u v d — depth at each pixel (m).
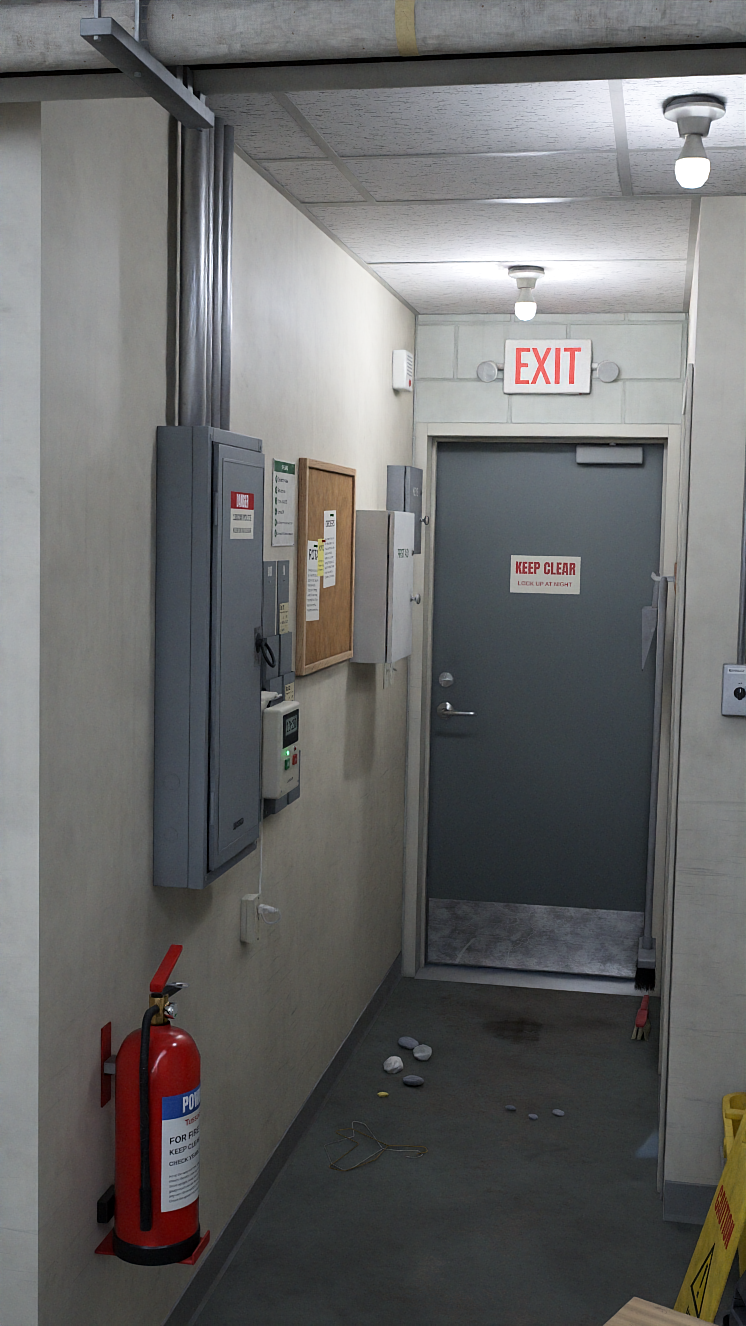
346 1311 3.168
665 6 1.741
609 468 5.439
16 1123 2.294
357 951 4.742
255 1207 3.583
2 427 2.214
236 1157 3.414
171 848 2.758
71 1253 2.441
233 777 2.881
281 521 3.597
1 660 2.242
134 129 2.542
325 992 4.293
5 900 2.270
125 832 2.621
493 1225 3.577
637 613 5.459
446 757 5.636
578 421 5.298
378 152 3.109
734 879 3.536
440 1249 3.451
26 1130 2.292
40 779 2.249
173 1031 2.532
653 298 4.910
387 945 5.281
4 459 2.217
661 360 5.227
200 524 2.701
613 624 5.478
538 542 5.509
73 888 2.394
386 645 4.706
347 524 4.296
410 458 5.393
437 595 5.597
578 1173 3.880
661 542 5.384
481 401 5.359
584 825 5.554
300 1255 3.409
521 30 1.784
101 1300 2.586
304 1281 3.291
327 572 4.056
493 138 2.975
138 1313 2.780
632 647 5.471
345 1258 3.399
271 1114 3.721
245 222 3.218
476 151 3.082
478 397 5.360
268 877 3.609
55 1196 2.365
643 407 5.251
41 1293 2.323
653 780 4.680
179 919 2.939
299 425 3.753
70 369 2.307
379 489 4.830
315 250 3.854
